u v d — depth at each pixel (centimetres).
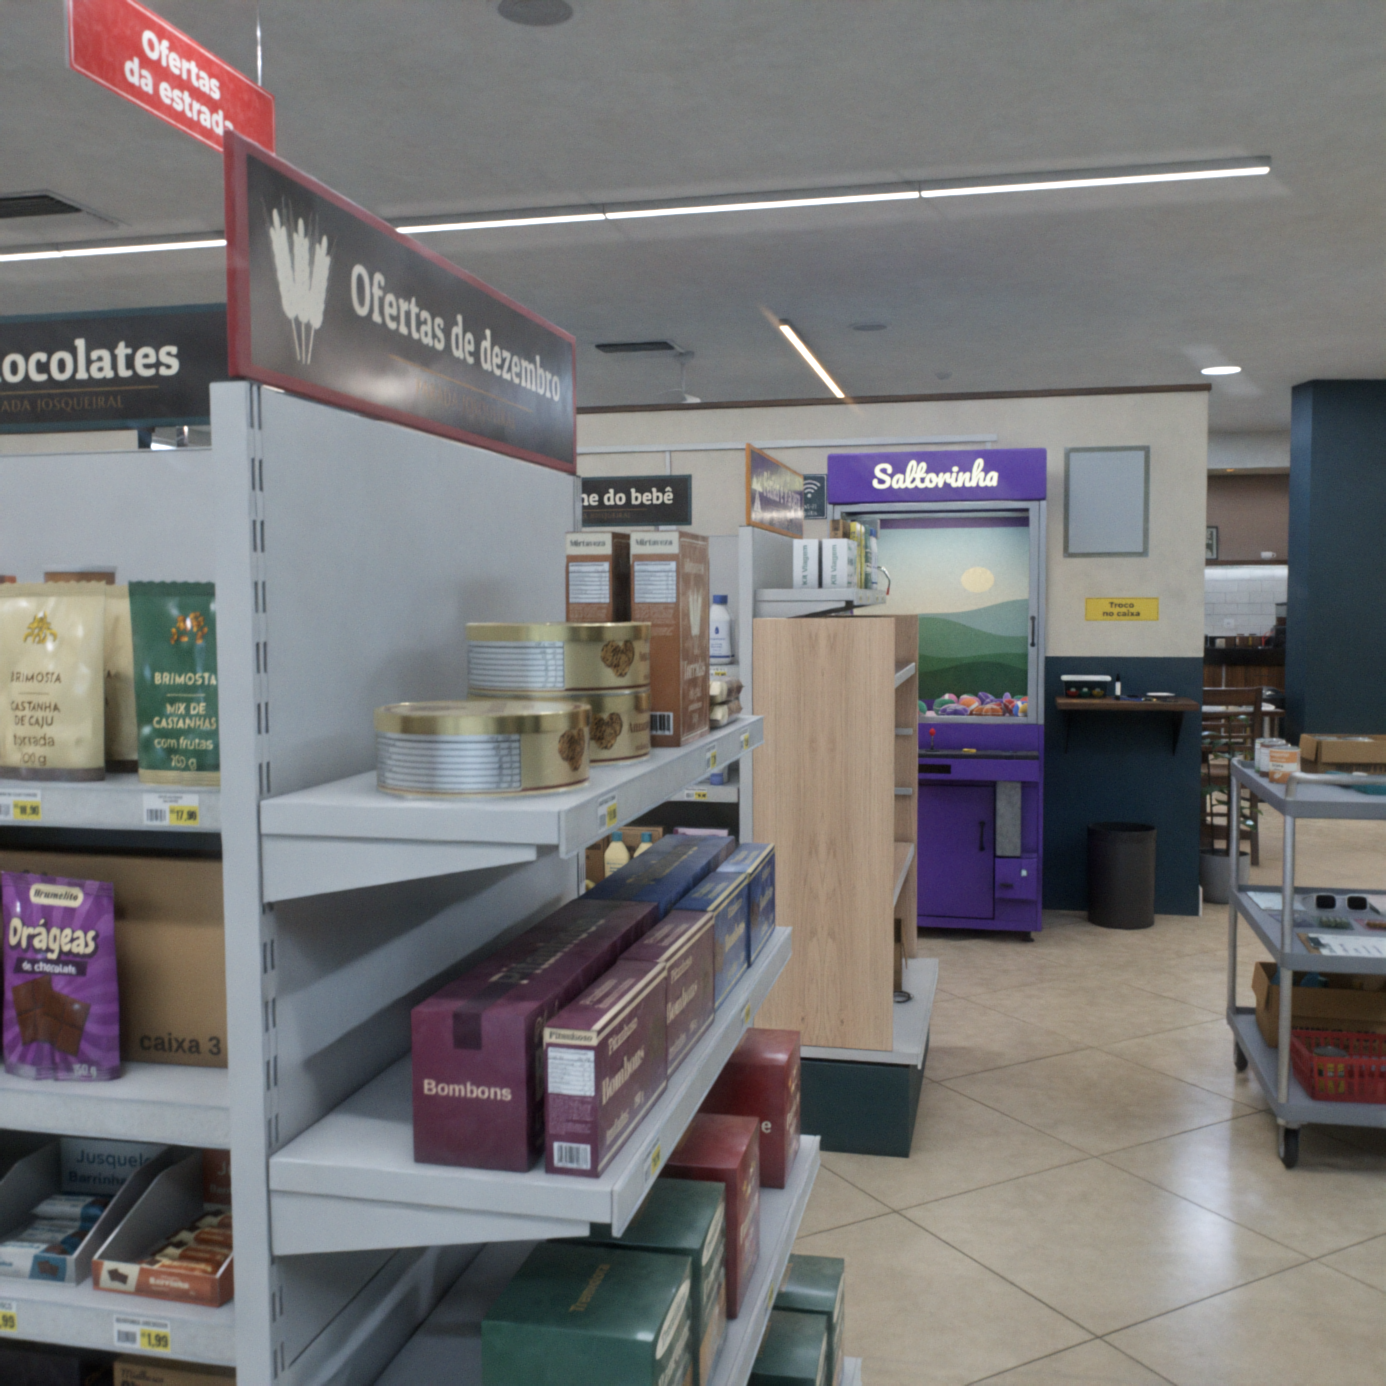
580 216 488.1
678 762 144.6
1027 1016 445.5
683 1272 123.1
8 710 135.2
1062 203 488.5
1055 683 592.0
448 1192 111.7
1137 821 588.1
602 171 449.6
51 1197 141.7
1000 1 323.3
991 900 541.1
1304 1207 304.8
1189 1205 306.1
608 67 362.1
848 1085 334.6
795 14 329.9
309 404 121.7
